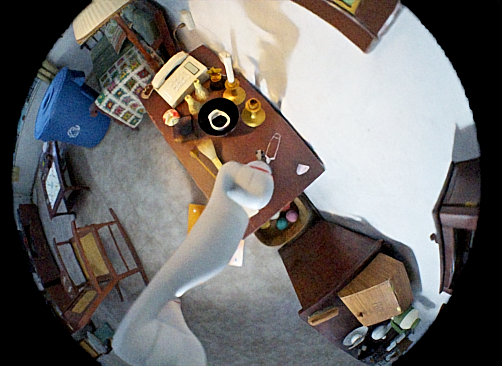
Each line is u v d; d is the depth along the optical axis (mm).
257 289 1390
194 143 713
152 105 731
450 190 128
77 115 1009
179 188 1458
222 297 1393
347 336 510
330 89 366
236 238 249
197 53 741
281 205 689
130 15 785
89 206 1481
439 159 181
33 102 743
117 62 1094
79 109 1007
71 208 1370
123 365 1304
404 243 433
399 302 380
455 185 120
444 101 111
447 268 116
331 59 287
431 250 283
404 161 286
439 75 91
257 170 335
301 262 960
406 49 122
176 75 670
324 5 158
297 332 1342
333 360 1272
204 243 218
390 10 74
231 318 1376
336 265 693
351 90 308
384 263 472
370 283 451
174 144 715
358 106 324
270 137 705
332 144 544
